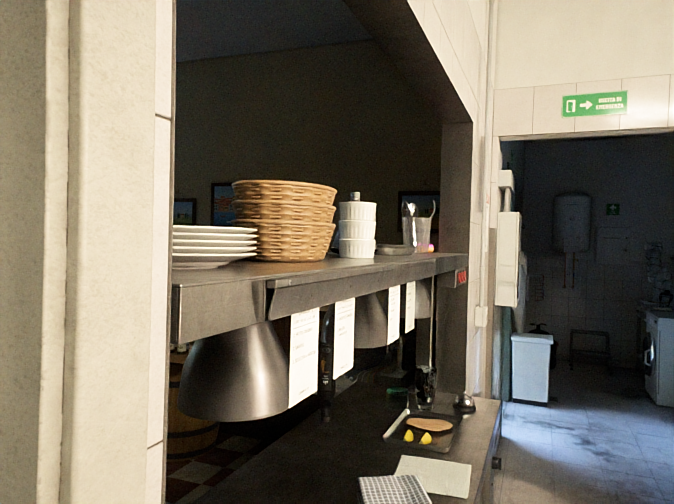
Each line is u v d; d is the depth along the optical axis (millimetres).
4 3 317
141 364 366
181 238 585
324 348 1733
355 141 3649
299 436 1620
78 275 317
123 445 353
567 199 6504
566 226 6509
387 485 1166
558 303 6962
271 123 3890
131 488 361
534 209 7064
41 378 309
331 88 3713
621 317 6699
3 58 318
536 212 7056
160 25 398
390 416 1826
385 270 930
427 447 1530
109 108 333
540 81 2793
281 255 857
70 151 318
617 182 6710
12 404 317
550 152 6992
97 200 326
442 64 1456
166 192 408
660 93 2598
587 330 6767
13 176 316
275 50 3869
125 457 355
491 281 2885
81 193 316
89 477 328
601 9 2691
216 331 476
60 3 313
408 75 1536
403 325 3528
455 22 1630
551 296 6993
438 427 1701
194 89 4137
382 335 1268
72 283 318
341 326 762
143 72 359
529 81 2813
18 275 315
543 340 4915
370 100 3608
